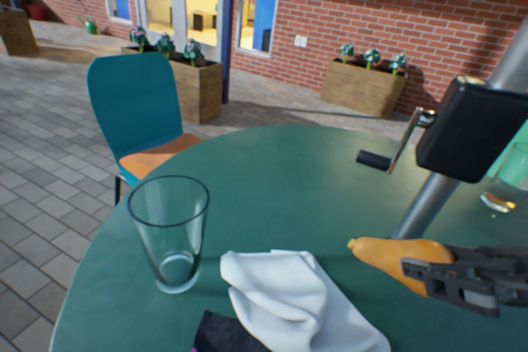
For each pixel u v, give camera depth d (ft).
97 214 4.523
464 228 1.790
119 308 1.085
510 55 0.926
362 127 9.345
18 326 3.013
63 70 10.272
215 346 0.995
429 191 1.260
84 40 14.771
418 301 1.288
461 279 0.730
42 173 5.205
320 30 11.090
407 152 2.662
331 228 1.627
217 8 12.644
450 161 1.106
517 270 0.741
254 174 2.001
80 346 0.960
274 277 1.272
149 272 1.233
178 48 14.738
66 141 6.240
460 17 8.972
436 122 1.094
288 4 11.175
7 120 6.682
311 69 12.005
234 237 1.471
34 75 9.451
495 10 8.524
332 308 1.196
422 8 9.303
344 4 10.283
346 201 1.870
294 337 0.928
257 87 11.656
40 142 6.070
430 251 1.001
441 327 1.194
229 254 1.336
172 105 3.868
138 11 14.720
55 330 0.992
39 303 3.242
